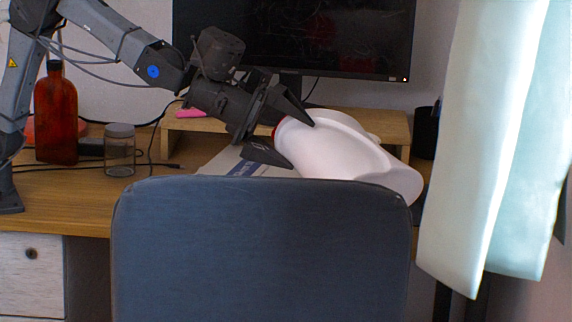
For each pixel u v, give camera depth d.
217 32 1.603
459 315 2.464
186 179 1.338
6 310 1.858
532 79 1.058
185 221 1.349
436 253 1.100
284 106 1.591
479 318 1.820
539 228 1.103
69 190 1.910
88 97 2.339
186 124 2.065
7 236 1.806
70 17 1.656
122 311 1.403
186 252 1.368
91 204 1.851
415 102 2.289
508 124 1.007
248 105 1.595
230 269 1.381
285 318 1.417
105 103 2.341
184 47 2.075
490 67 1.004
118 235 1.357
